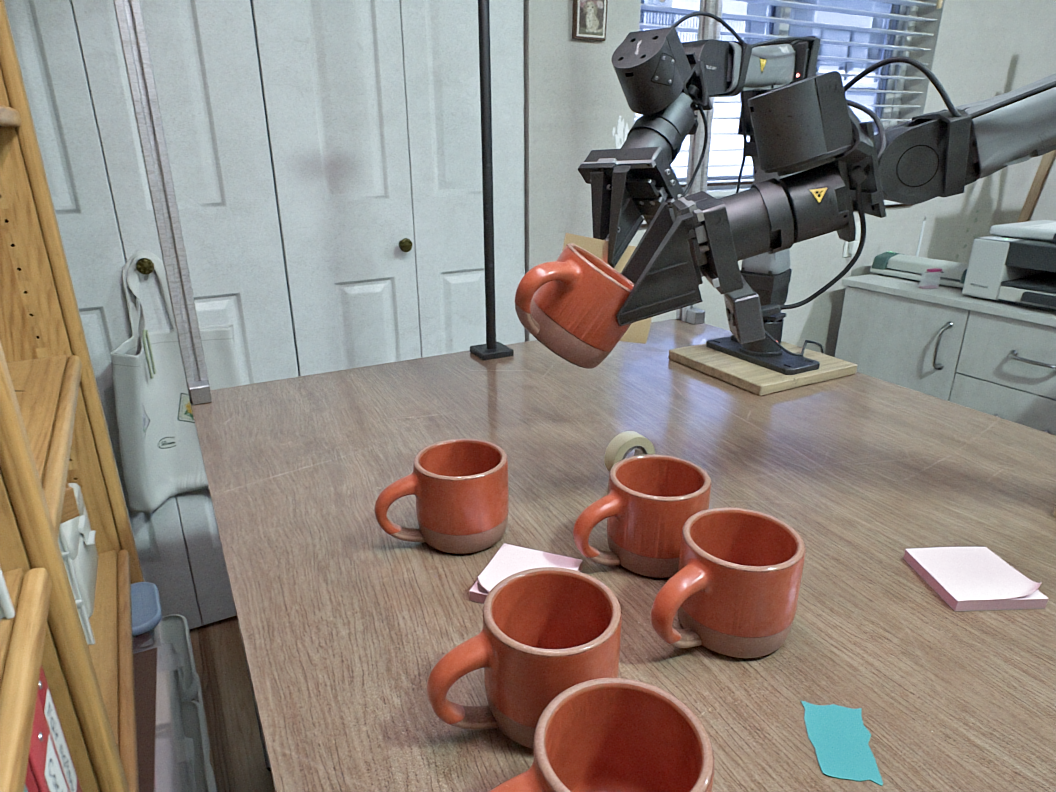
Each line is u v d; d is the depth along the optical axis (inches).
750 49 32.41
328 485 30.29
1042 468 31.48
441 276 65.81
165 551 60.76
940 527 26.79
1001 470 31.32
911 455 32.83
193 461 58.87
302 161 56.32
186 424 57.85
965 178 21.44
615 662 16.92
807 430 35.68
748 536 21.88
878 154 21.55
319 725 17.91
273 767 16.72
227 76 51.91
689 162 53.00
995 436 34.85
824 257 90.63
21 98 34.74
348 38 55.22
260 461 32.57
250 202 55.38
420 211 62.47
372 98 57.72
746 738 17.46
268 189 55.73
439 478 23.92
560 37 63.34
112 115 49.22
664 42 27.77
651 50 27.90
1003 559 24.75
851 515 27.67
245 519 27.62
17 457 18.82
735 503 28.62
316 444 34.35
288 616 22.00
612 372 44.61
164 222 36.93
